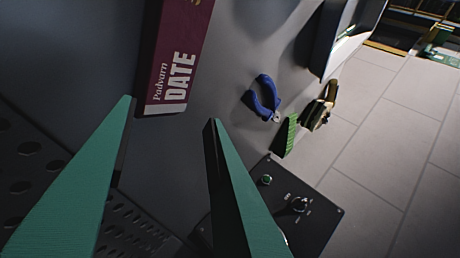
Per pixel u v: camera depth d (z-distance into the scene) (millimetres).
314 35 314
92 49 111
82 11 99
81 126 127
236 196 61
